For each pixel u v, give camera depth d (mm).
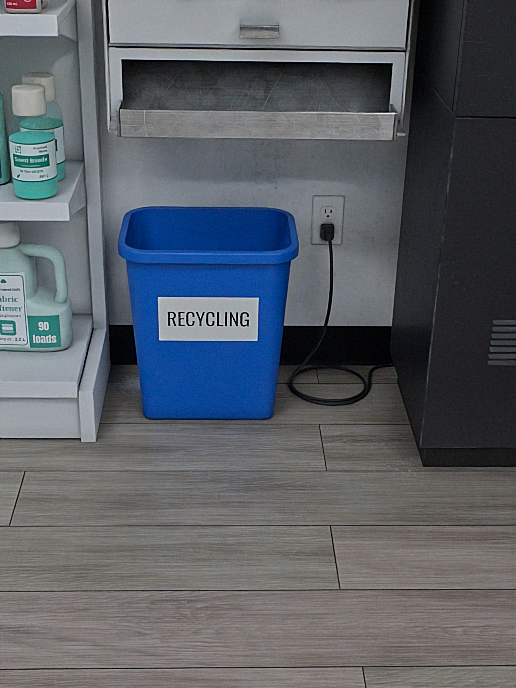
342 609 1741
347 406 2332
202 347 2172
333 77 2055
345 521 1956
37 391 2115
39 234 2308
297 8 1896
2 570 1810
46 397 2122
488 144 1784
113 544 1880
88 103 2153
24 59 2138
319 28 1913
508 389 2001
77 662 1620
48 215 1991
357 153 2279
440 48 1876
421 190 2045
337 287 2420
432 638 1684
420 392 2045
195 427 2239
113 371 2452
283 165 2286
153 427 2236
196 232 2297
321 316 2452
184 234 2298
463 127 1770
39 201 1997
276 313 2143
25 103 1925
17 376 2132
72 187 2073
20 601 1741
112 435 2204
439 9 1886
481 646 1670
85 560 1839
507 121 1767
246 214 2285
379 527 1941
